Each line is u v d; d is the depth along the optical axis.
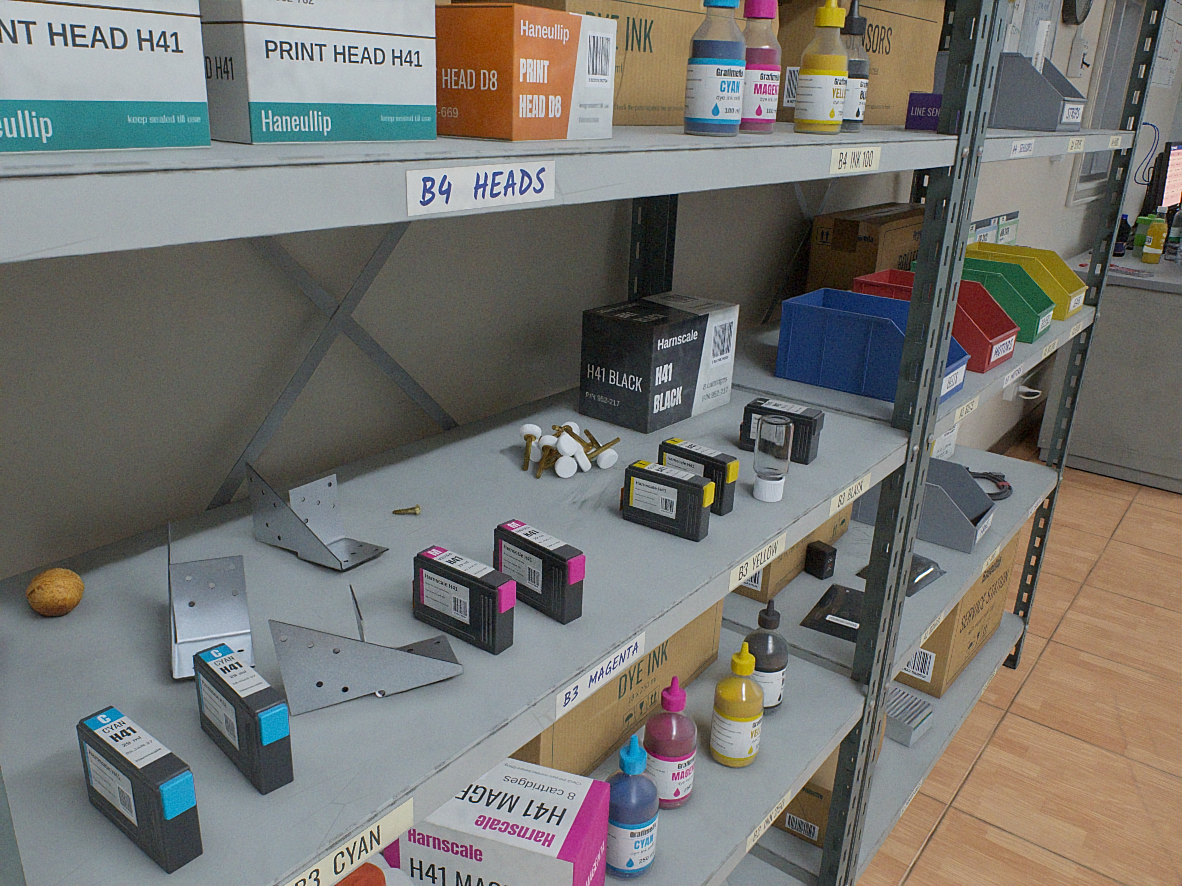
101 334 0.823
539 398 1.334
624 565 0.840
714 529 0.917
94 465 0.846
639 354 1.136
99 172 0.340
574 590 0.738
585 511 0.943
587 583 0.806
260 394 0.967
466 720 0.626
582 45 0.596
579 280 1.341
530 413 1.219
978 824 1.828
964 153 1.072
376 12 0.484
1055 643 2.461
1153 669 2.363
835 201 1.960
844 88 0.902
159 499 0.905
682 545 0.881
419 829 0.881
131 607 0.740
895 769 1.772
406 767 0.580
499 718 0.629
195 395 0.909
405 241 1.070
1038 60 1.503
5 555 0.803
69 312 0.797
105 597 0.752
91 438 0.838
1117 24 3.747
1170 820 1.858
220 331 0.914
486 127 0.564
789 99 1.297
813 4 1.244
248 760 0.553
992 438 3.604
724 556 0.864
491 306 1.209
